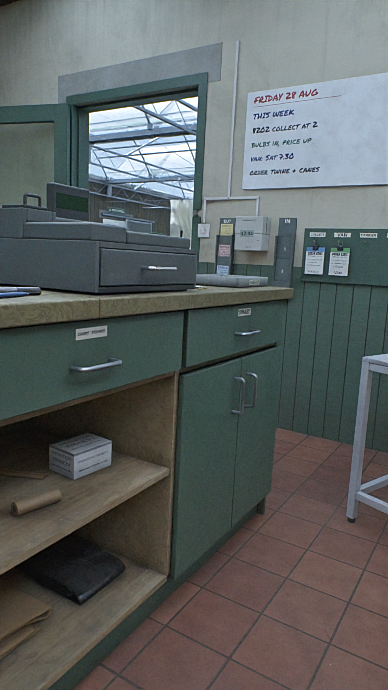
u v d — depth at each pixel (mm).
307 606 1489
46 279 1103
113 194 14424
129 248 1108
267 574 1633
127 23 3354
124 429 1434
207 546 1568
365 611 1481
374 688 1211
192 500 1445
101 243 1030
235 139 3040
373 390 2778
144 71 3323
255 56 2916
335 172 2738
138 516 1443
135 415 1406
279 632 1378
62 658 1106
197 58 3110
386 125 2578
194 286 1363
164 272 1226
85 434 1392
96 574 1348
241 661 1272
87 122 3806
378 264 2669
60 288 1084
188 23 3118
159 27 3229
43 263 1102
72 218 1392
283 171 2890
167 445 1359
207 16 3046
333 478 2403
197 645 1317
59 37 3678
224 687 1192
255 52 2914
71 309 913
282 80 2849
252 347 1670
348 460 2638
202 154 3161
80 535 1582
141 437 1404
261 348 1799
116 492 1208
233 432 1627
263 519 1983
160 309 1153
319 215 2825
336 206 2770
